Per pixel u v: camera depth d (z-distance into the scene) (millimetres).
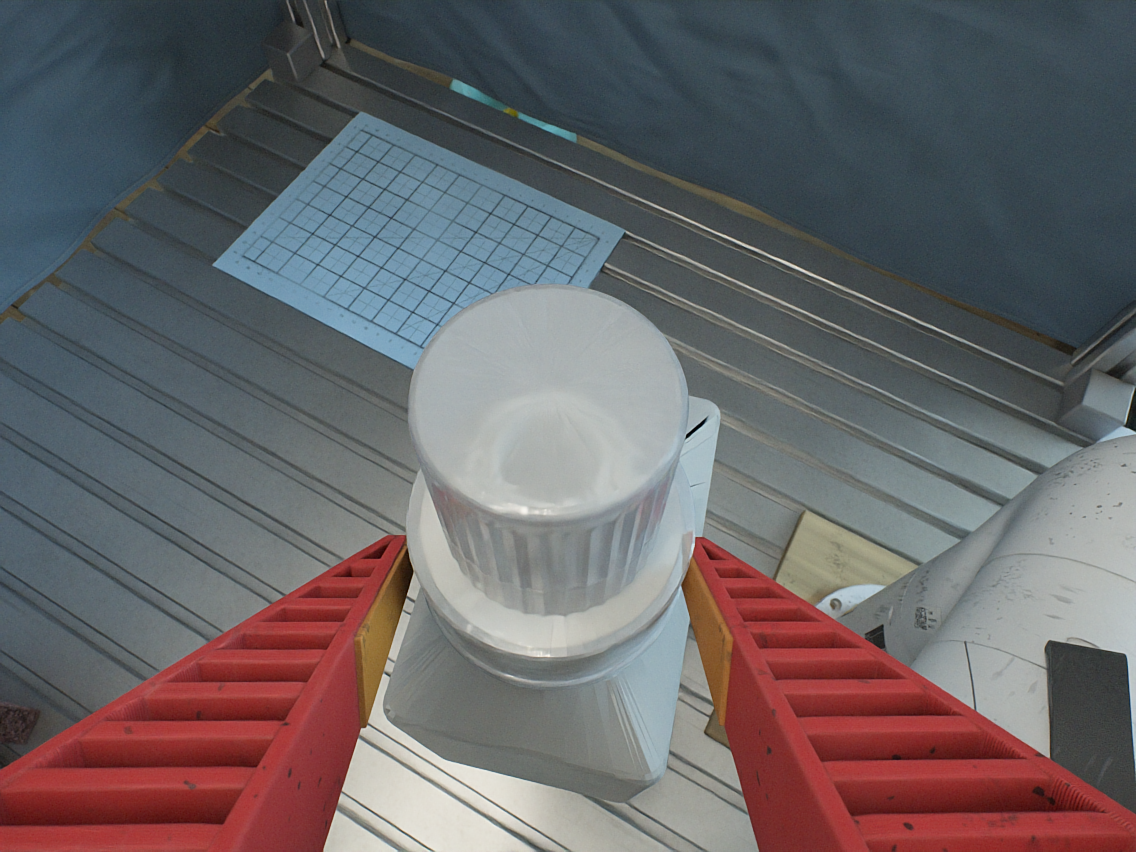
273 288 657
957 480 608
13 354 625
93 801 83
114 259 684
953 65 512
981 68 504
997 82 506
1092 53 465
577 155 739
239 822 77
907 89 543
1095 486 270
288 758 88
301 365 629
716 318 665
